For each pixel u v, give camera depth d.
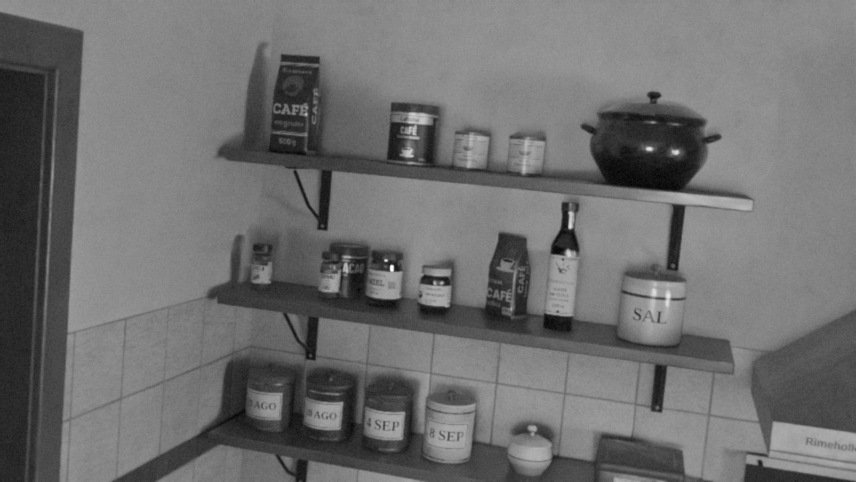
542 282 2.113
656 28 2.015
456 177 1.895
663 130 1.804
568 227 2.090
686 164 1.822
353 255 2.111
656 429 2.071
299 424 2.184
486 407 2.164
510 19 2.092
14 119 1.499
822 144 1.948
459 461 2.010
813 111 1.948
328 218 2.228
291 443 2.046
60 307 1.551
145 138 1.767
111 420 1.760
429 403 2.018
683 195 1.787
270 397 2.098
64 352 1.575
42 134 1.488
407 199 2.179
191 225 1.967
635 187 1.827
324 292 2.063
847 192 1.942
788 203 1.972
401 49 2.159
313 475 2.284
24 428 1.533
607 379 2.091
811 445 1.536
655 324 1.864
